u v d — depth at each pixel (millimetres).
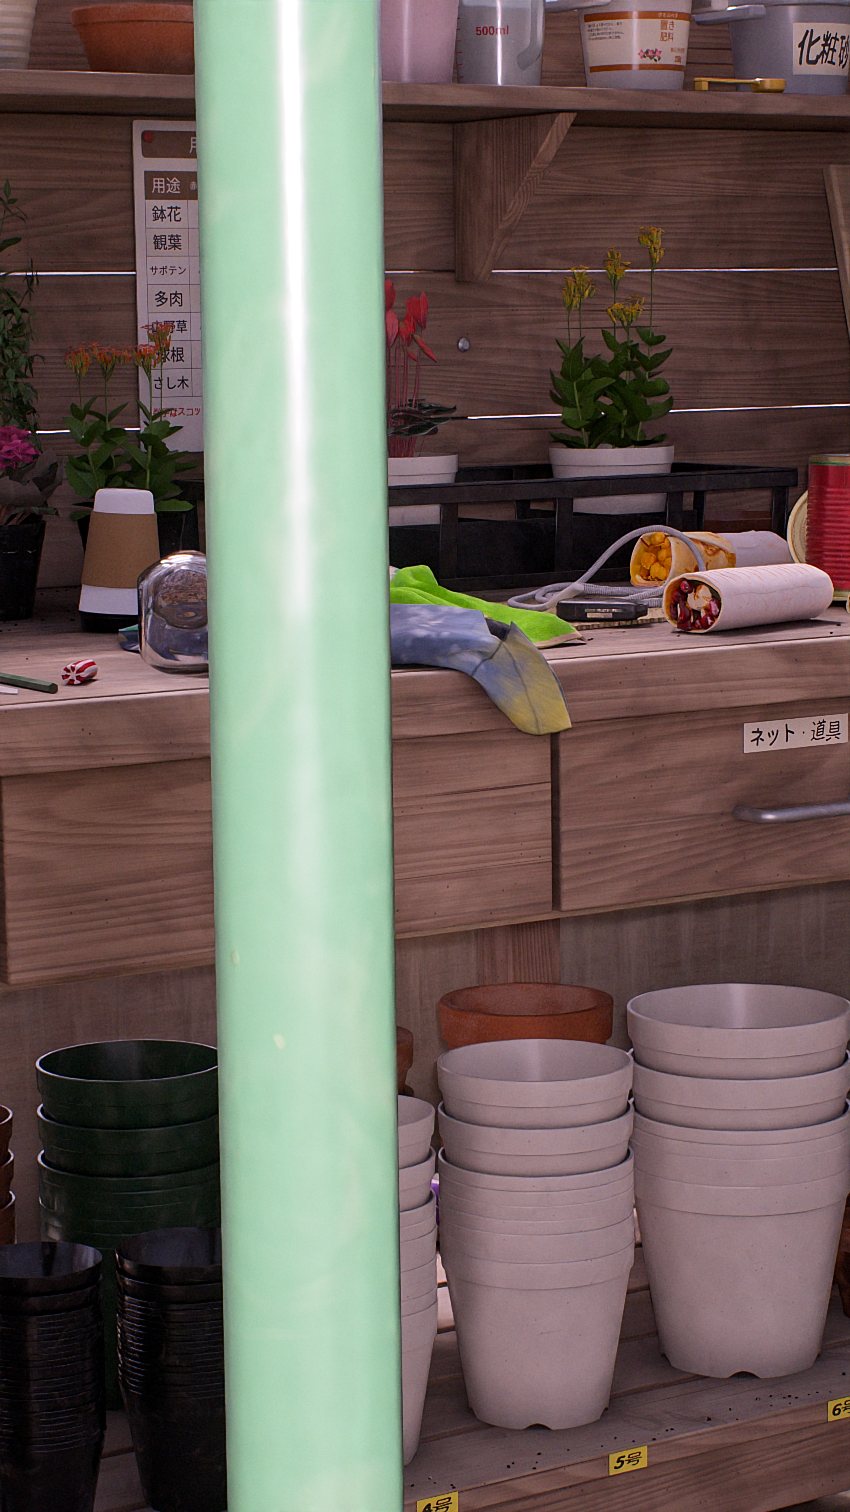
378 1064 290
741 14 3180
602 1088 2489
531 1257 2488
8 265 2935
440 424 3200
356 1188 290
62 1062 2645
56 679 2227
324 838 285
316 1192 288
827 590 2557
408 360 3065
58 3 2941
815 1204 2616
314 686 283
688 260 3341
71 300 2972
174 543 2738
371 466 284
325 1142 288
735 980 3679
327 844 285
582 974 3563
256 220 278
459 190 3170
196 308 3038
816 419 3452
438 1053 3470
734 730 2464
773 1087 2588
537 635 2390
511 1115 2481
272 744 284
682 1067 2606
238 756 285
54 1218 2573
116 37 2816
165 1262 2415
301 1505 292
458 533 3027
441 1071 2524
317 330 279
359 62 279
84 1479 2288
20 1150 3214
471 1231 2505
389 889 291
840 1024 2620
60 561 2993
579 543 3102
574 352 3140
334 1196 289
